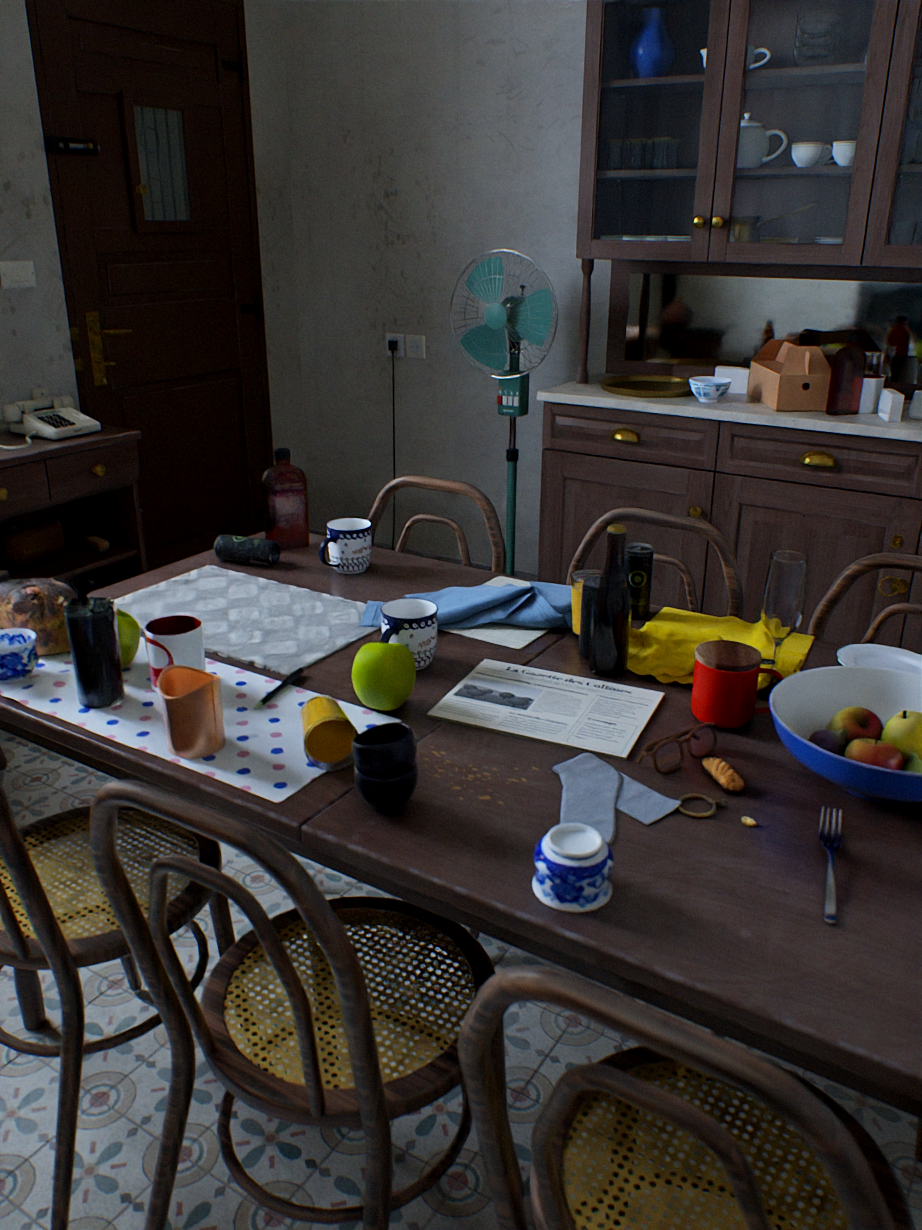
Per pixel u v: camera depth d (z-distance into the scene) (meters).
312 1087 1.123
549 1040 1.860
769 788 1.250
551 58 3.268
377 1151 1.136
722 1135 0.744
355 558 1.971
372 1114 1.098
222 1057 1.231
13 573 3.028
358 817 1.186
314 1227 1.515
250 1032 1.273
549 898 1.035
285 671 1.552
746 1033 0.994
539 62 3.293
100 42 3.165
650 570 1.742
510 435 3.498
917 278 2.855
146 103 3.326
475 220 3.593
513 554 3.655
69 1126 1.417
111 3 3.165
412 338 3.878
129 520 3.232
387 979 1.365
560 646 1.660
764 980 0.935
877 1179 1.079
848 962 0.958
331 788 1.246
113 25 3.188
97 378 3.398
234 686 1.512
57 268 3.187
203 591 1.883
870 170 2.598
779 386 2.763
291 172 3.957
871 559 1.753
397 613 1.601
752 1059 0.694
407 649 1.431
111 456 3.051
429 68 3.508
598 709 1.437
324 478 4.359
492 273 3.219
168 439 3.720
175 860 1.044
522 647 1.651
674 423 2.907
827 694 1.355
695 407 2.847
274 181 3.895
